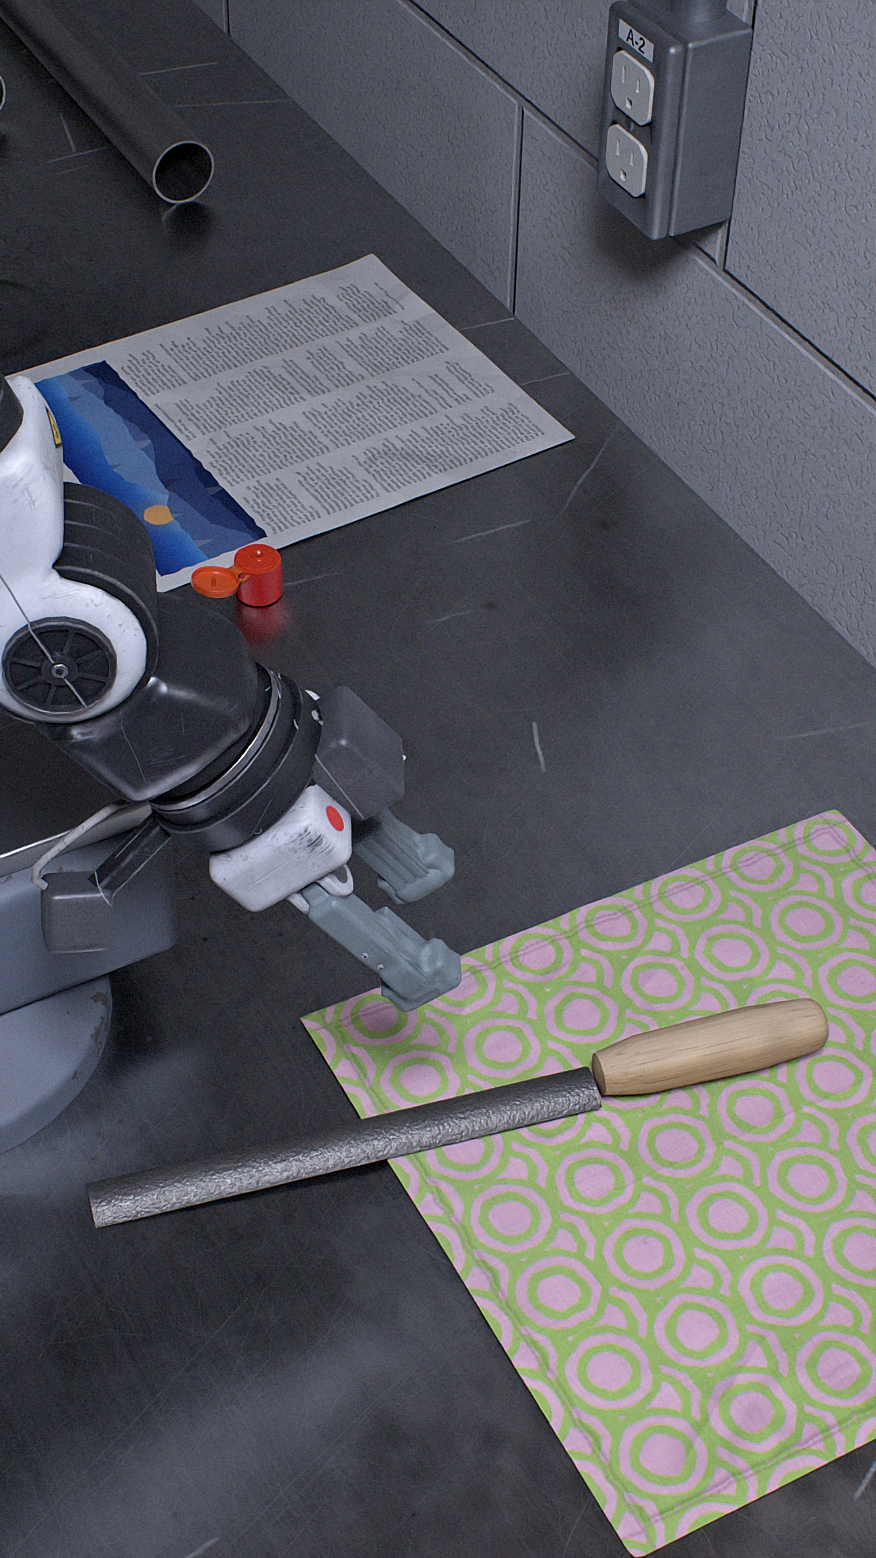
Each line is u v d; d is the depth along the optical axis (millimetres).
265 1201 916
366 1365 864
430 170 1449
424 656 1149
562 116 1281
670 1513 822
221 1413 849
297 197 1457
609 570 1199
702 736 1111
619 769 1094
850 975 1003
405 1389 858
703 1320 879
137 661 747
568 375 1323
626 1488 829
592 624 1168
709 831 1066
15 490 702
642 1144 937
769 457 1210
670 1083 943
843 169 1069
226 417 1287
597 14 1213
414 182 1475
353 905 824
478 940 1016
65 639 732
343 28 1491
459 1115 935
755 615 1175
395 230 1431
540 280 1369
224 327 1351
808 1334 875
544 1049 971
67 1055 943
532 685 1135
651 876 1045
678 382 1267
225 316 1359
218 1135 939
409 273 1397
